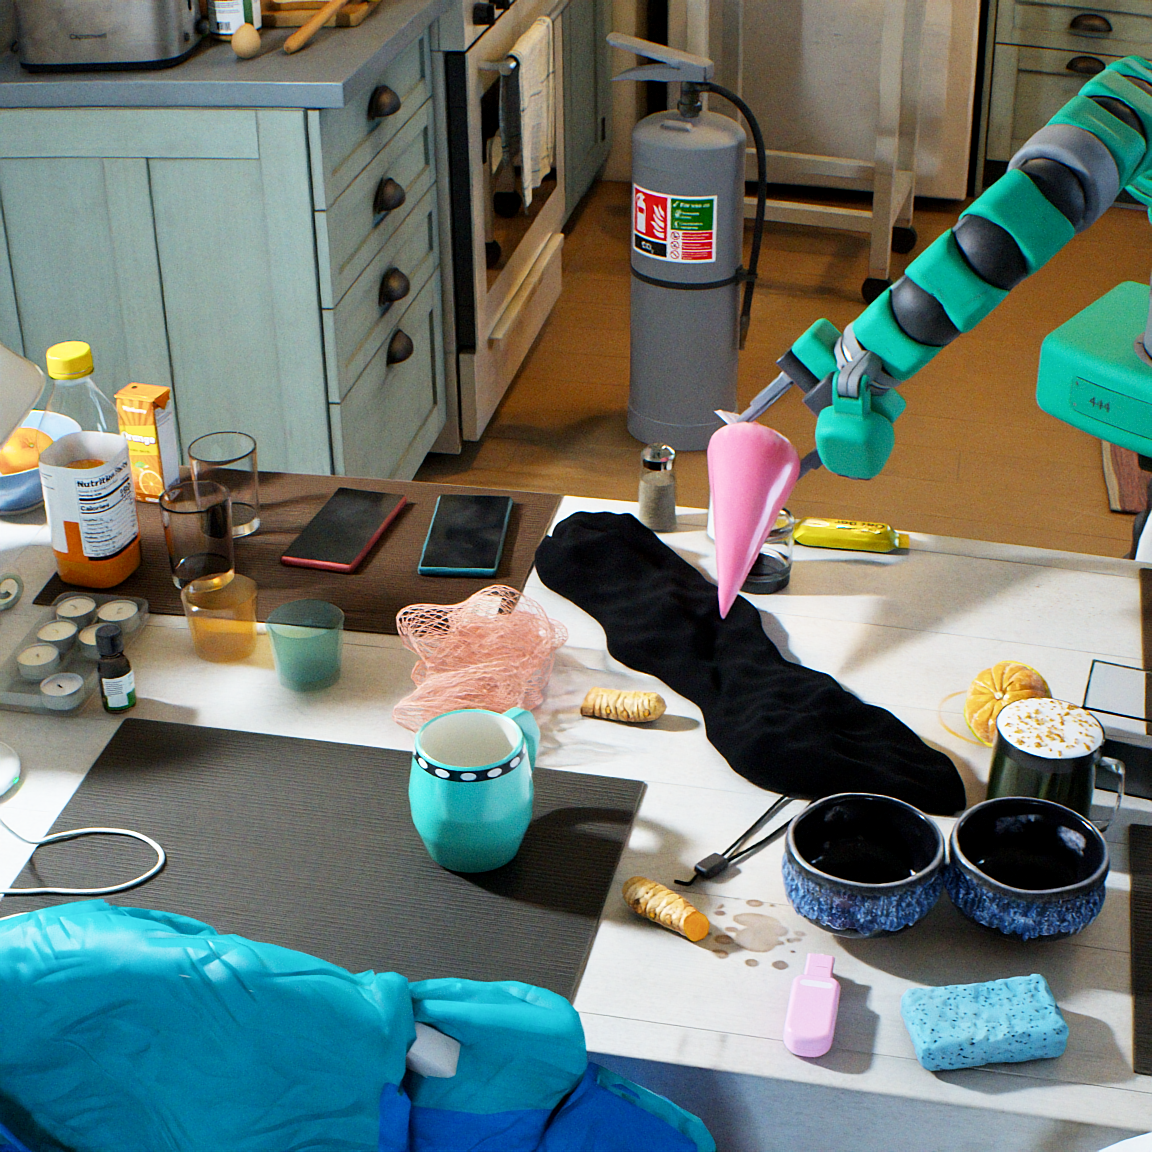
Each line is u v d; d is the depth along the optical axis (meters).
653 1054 1.407
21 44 2.749
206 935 1.428
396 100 2.934
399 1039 1.255
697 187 3.365
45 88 2.743
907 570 1.890
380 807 1.632
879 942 1.486
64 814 1.644
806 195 4.776
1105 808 1.599
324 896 1.549
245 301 2.906
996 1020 1.382
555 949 1.491
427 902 1.538
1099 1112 1.345
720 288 3.507
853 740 1.638
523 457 3.712
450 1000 1.319
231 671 1.798
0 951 1.316
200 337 2.964
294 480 2.069
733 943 1.492
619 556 1.850
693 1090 1.412
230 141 2.730
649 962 1.480
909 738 1.627
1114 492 3.546
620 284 4.346
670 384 3.630
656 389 3.651
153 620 1.872
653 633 1.769
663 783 1.645
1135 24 4.359
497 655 1.738
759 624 1.792
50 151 2.802
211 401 3.034
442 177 3.308
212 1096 1.305
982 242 1.616
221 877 1.572
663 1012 1.439
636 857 1.573
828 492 3.574
